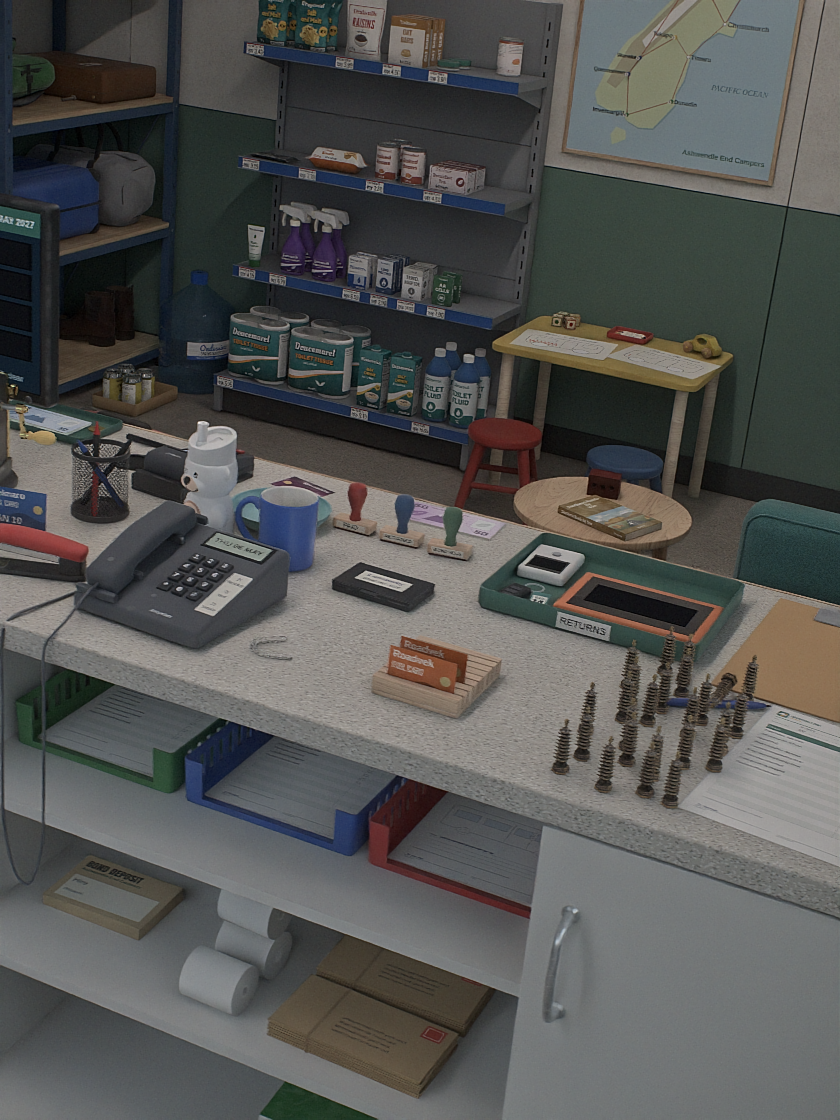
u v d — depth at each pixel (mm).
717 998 1727
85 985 2181
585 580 2221
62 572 2109
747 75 4932
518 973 1885
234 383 5589
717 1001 1728
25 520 2253
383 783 2228
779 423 5243
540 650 2053
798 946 1666
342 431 5501
